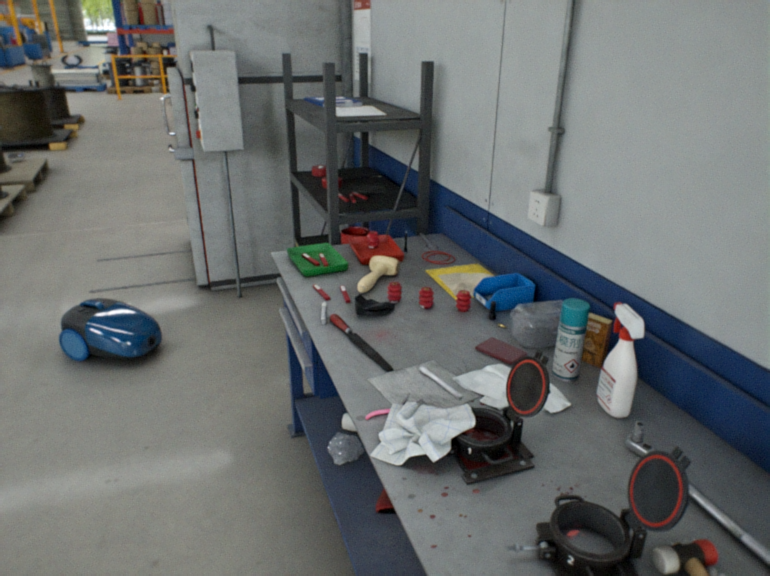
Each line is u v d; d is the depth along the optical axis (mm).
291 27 3433
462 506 1070
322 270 2055
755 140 1120
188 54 3309
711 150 1215
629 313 1249
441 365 1516
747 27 1105
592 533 1004
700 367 1288
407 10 2599
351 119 2367
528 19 1756
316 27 3479
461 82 2210
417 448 1168
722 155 1192
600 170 1544
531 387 1182
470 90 2152
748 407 1176
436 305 1843
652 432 1269
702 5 1190
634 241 1460
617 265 1530
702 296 1286
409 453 1160
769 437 1140
